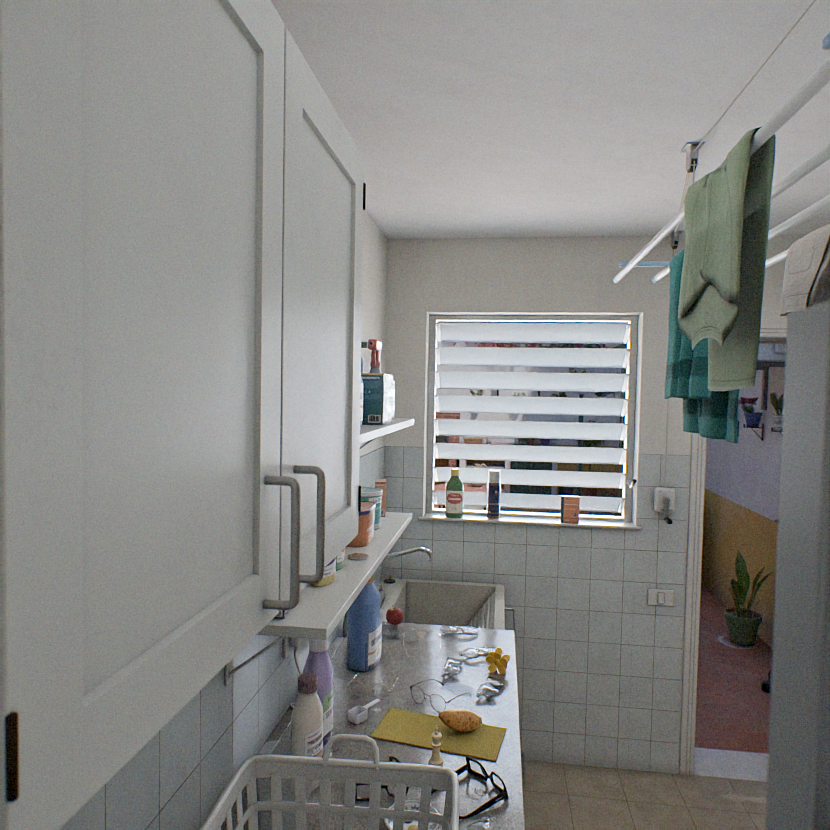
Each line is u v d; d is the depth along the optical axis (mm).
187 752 1187
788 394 216
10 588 317
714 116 1679
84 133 373
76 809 371
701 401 1607
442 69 1461
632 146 1892
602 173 2128
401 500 3144
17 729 318
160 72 452
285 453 717
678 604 2989
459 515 3116
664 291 2950
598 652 3047
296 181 732
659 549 2991
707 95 1562
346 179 984
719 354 1117
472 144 1900
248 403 624
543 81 1508
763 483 4767
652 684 3019
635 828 2638
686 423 1732
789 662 211
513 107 1648
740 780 2982
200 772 1242
